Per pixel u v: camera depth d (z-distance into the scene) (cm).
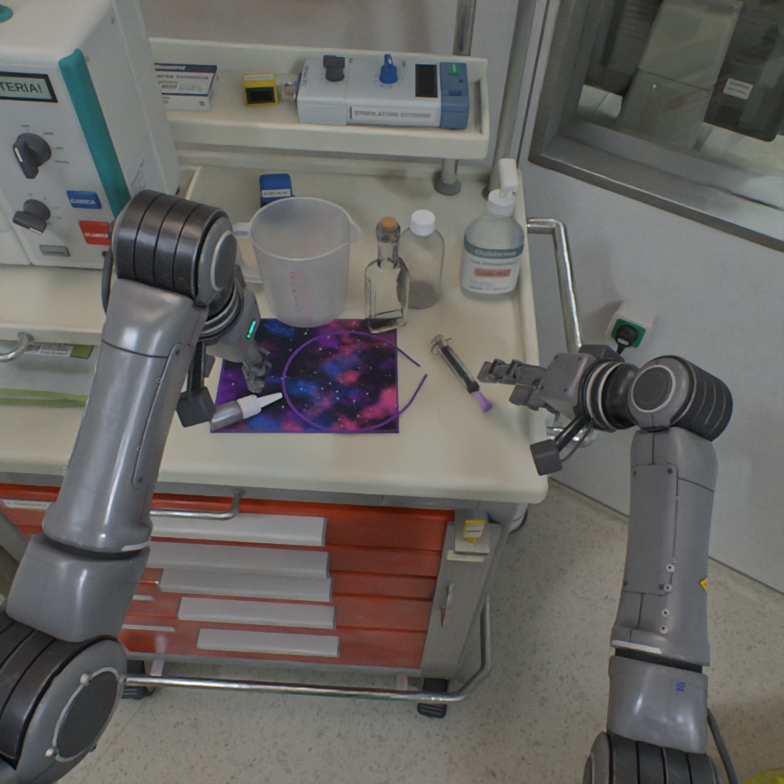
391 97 84.8
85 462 44.7
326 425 81.1
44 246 73.3
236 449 79.1
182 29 145.6
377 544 94.0
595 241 127.8
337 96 84.5
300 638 125.2
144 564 48.4
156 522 87.3
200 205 46.5
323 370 86.2
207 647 124.3
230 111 88.5
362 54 92.2
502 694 157.8
